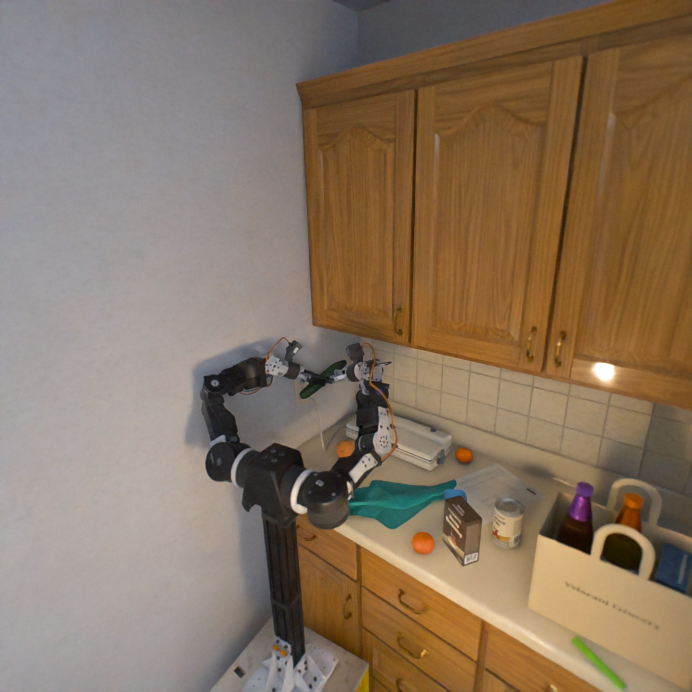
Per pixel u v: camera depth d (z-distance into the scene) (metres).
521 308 1.097
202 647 1.517
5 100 0.841
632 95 0.842
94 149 0.972
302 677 1.286
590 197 0.931
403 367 1.774
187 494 1.345
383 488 1.438
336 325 1.520
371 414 1.162
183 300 1.209
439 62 1.071
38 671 1.099
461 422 1.664
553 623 0.976
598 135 0.893
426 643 1.204
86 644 1.184
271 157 1.344
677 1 0.774
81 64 0.924
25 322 0.935
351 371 1.294
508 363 1.149
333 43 1.448
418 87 1.130
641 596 0.844
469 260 1.145
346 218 1.370
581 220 0.953
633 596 0.854
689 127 0.803
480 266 1.130
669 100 0.814
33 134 0.884
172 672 1.435
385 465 1.565
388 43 1.464
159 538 1.297
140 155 1.049
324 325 1.589
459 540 1.126
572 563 0.915
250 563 1.623
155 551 1.295
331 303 1.515
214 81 1.156
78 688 1.191
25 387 0.958
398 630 1.269
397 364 1.790
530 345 1.066
